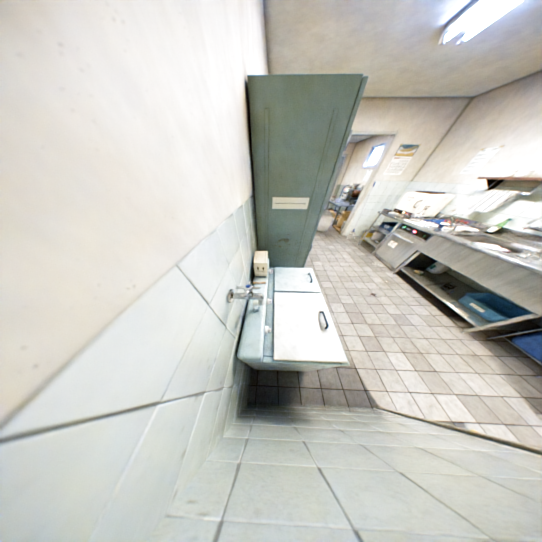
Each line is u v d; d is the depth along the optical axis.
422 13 0.842
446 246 1.450
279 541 0.140
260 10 0.703
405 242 1.930
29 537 0.066
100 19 0.086
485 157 1.604
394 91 1.629
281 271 0.974
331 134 0.542
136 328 0.115
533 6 0.803
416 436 0.438
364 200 2.752
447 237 1.435
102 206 0.092
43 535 0.070
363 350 1.193
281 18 0.875
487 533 0.157
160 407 0.145
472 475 0.259
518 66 1.243
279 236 0.943
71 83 0.076
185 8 0.161
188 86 0.173
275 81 0.451
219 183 0.283
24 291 0.064
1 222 0.058
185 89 0.168
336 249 2.799
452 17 0.862
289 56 1.156
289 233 0.921
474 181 1.685
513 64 1.221
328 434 0.423
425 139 2.040
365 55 1.141
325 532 0.150
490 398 0.941
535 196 1.285
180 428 0.182
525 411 0.890
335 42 1.031
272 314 0.692
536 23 0.892
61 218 0.074
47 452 0.071
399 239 2.023
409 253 1.867
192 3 0.174
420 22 0.891
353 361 1.123
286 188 0.703
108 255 0.096
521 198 1.357
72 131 0.077
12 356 0.062
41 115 0.067
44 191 0.068
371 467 0.269
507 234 1.415
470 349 1.207
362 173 3.864
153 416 0.138
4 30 0.057
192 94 0.182
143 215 0.121
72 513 0.081
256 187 0.704
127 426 0.111
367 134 2.018
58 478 0.075
